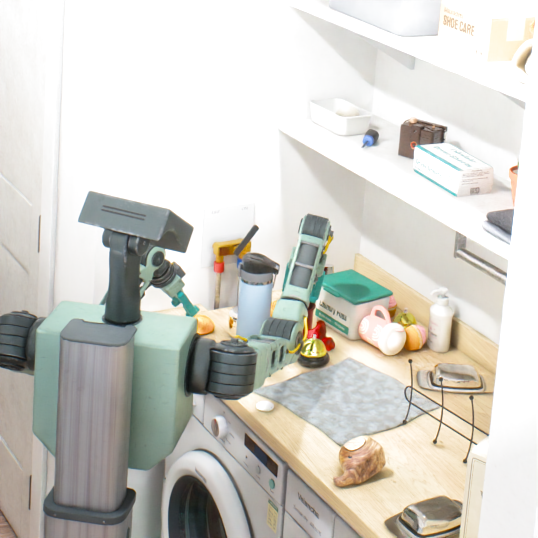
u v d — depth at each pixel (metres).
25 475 3.857
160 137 3.348
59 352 2.497
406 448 2.872
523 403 1.931
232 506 3.107
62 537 2.535
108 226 2.610
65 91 3.445
